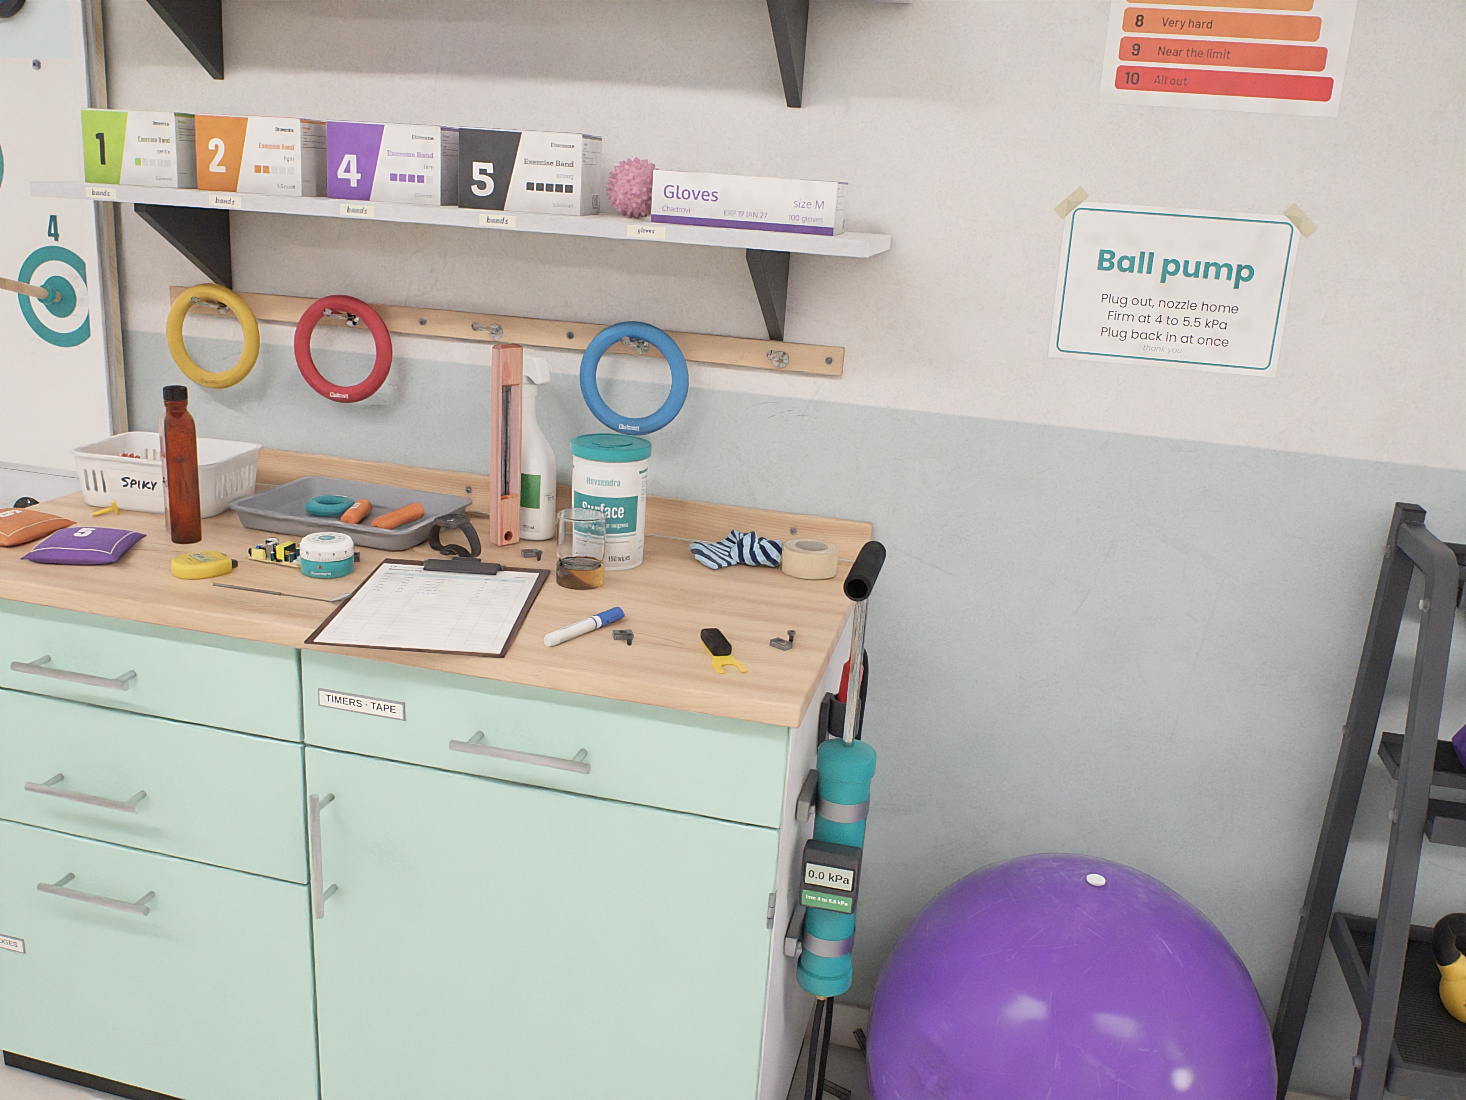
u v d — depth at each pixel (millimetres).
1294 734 1777
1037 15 1604
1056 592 1802
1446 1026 1544
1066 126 1632
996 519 1794
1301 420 1662
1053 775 1878
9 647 1592
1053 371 1720
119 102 1939
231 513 1874
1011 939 1494
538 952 1523
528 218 1587
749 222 1562
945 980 1507
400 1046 1617
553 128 1791
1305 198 1588
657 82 1740
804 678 1401
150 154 1757
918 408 1778
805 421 1821
